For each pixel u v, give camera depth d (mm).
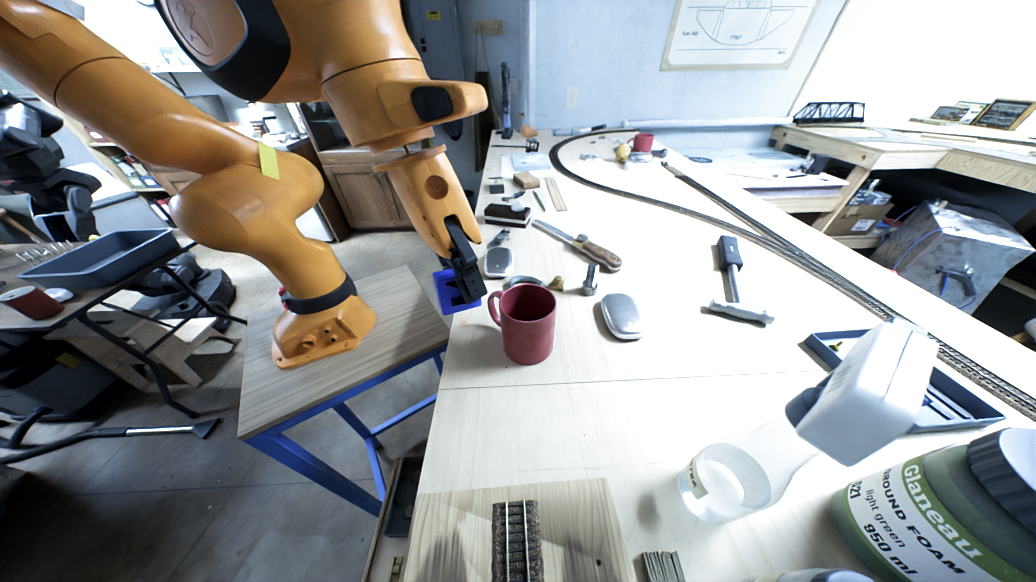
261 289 2230
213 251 2692
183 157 414
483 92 245
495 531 258
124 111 355
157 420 1417
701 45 1574
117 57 359
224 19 187
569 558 246
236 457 1280
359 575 980
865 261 613
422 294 785
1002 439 182
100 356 1401
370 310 703
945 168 1350
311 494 1167
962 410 349
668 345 442
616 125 1827
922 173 2001
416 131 244
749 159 1692
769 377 395
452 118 220
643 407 364
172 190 2378
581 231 736
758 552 256
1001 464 174
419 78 227
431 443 333
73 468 1251
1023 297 1618
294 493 1170
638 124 1769
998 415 331
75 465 1261
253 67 207
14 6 303
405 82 208
